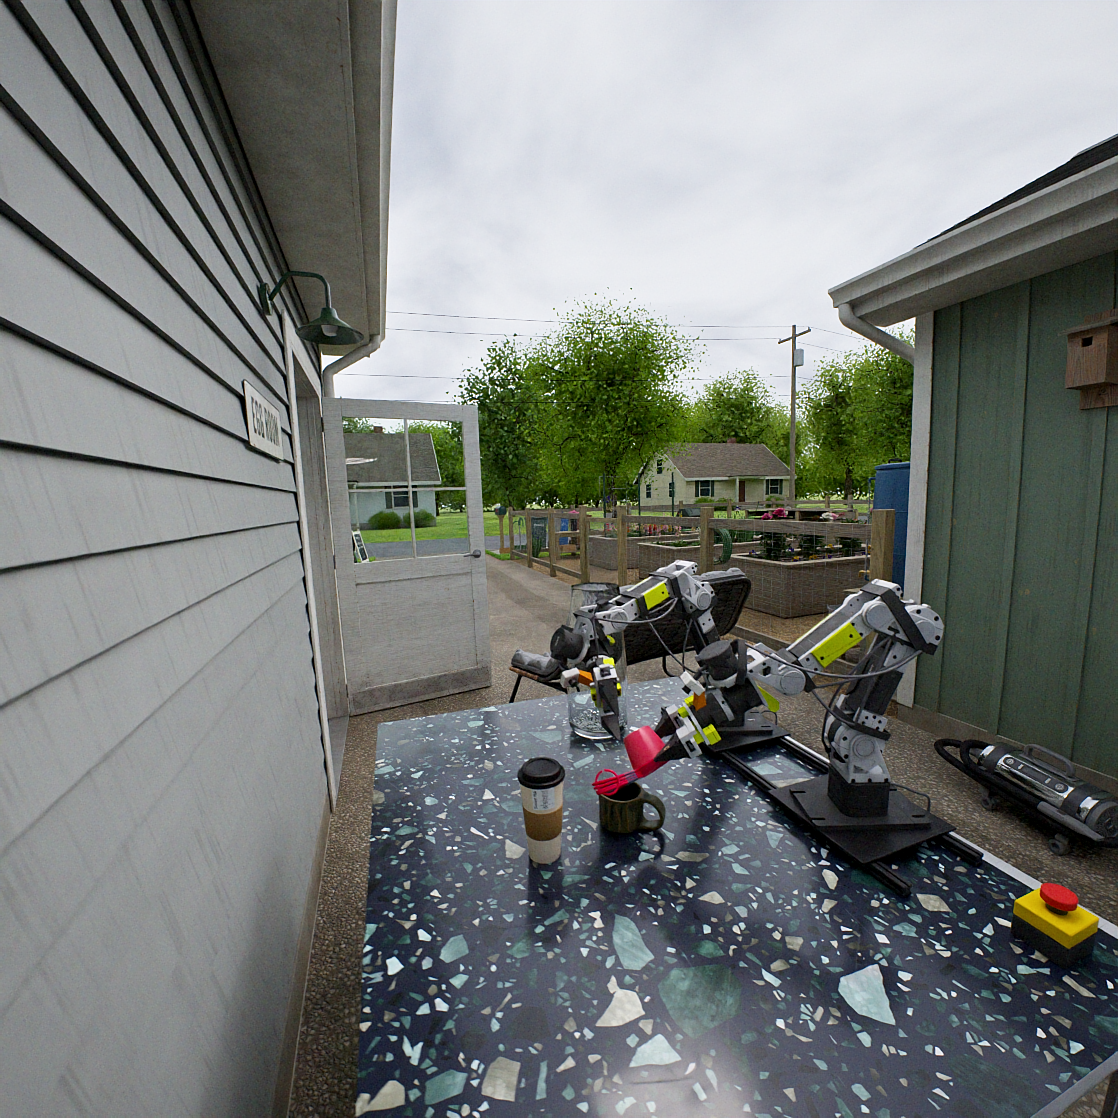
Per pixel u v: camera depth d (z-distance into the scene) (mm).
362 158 1596
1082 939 609
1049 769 1847
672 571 1221
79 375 575
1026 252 1868
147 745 666
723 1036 560
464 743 1312
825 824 876
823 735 926
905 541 3205
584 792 1071
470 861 871
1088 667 2043
